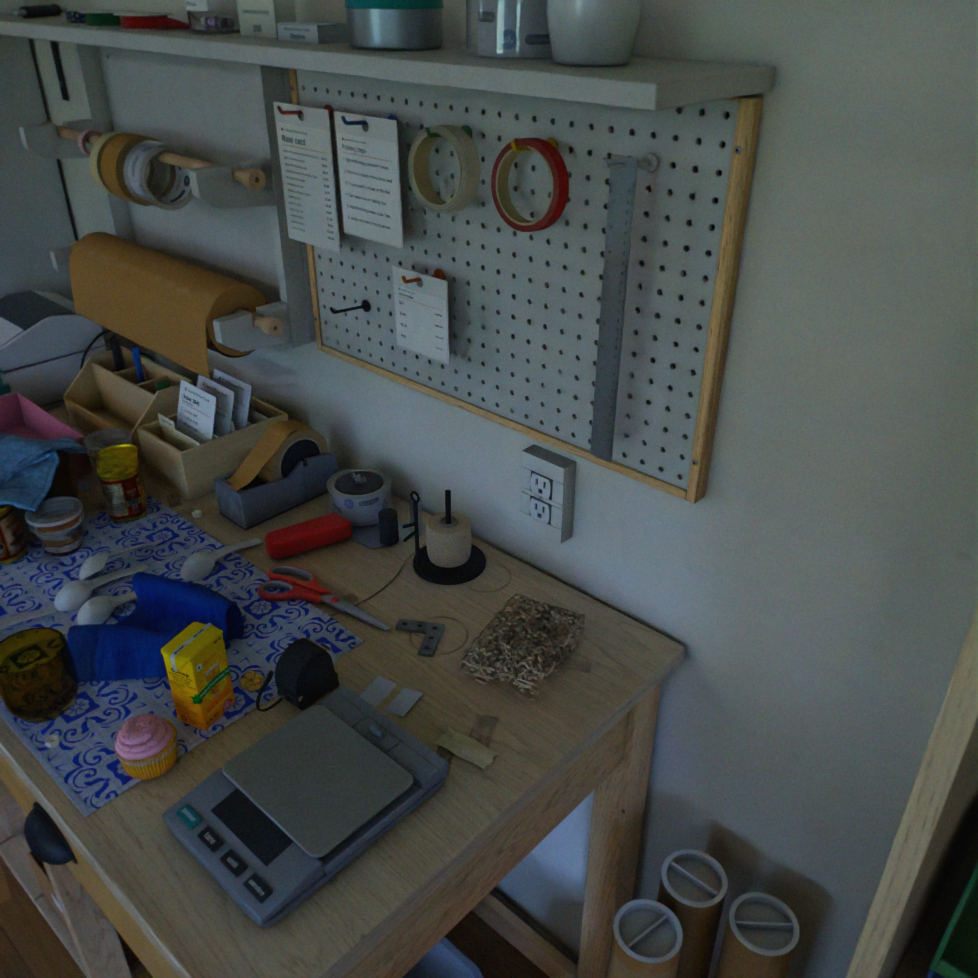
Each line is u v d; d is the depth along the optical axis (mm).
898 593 897
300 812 847
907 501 854
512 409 1155
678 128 847
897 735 961
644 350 971
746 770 1136
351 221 1156
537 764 945
